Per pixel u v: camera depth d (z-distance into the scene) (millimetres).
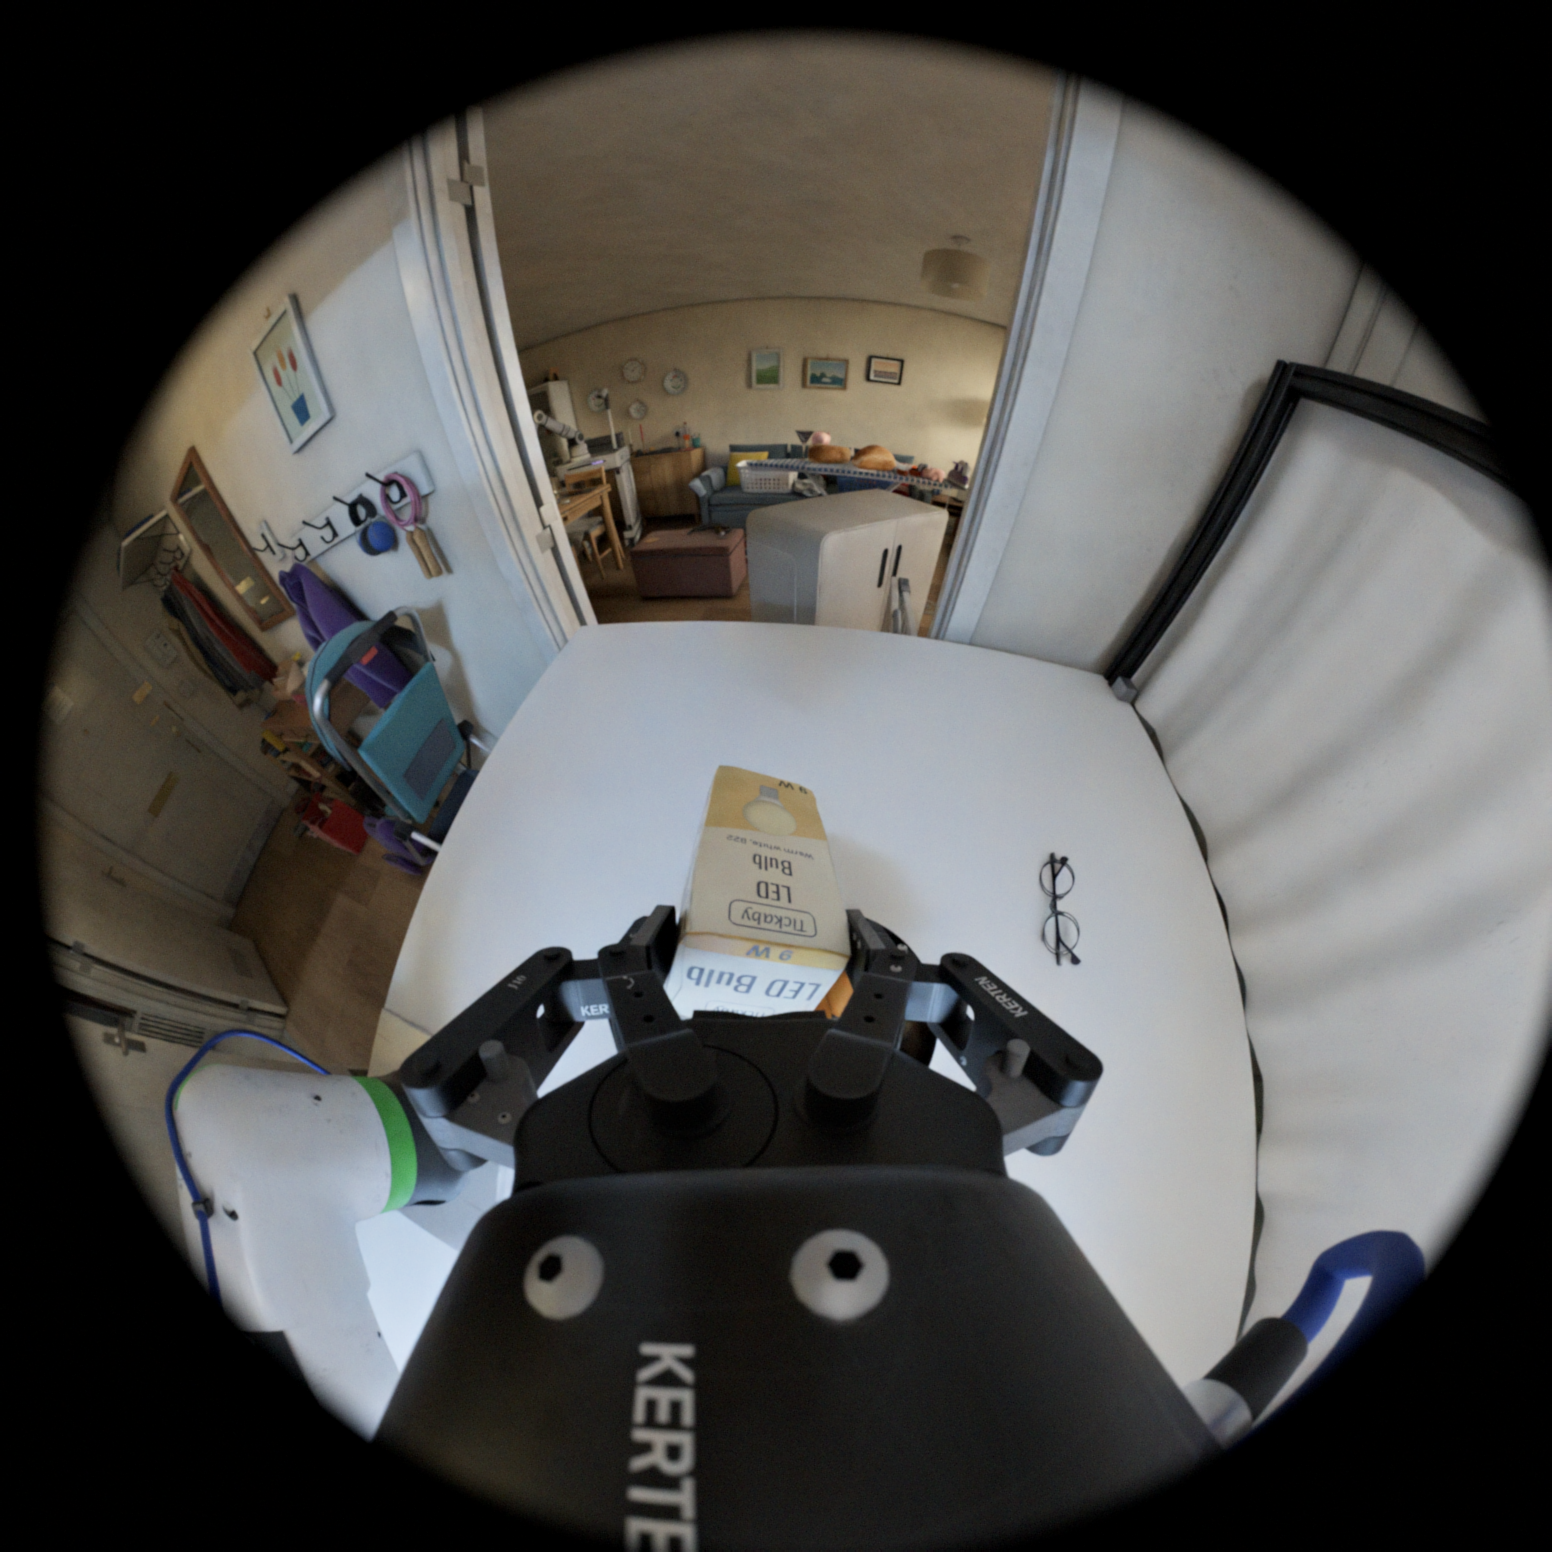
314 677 380
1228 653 386
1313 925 222
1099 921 377
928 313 1593
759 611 1406
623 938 111
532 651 815
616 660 594
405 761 677
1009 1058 62
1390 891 125
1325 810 225
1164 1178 198
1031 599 606
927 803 459
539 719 514
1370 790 162
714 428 2699
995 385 334
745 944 111
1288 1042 211
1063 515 455
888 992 78
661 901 377
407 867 1085
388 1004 263
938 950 361
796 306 1654
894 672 596
